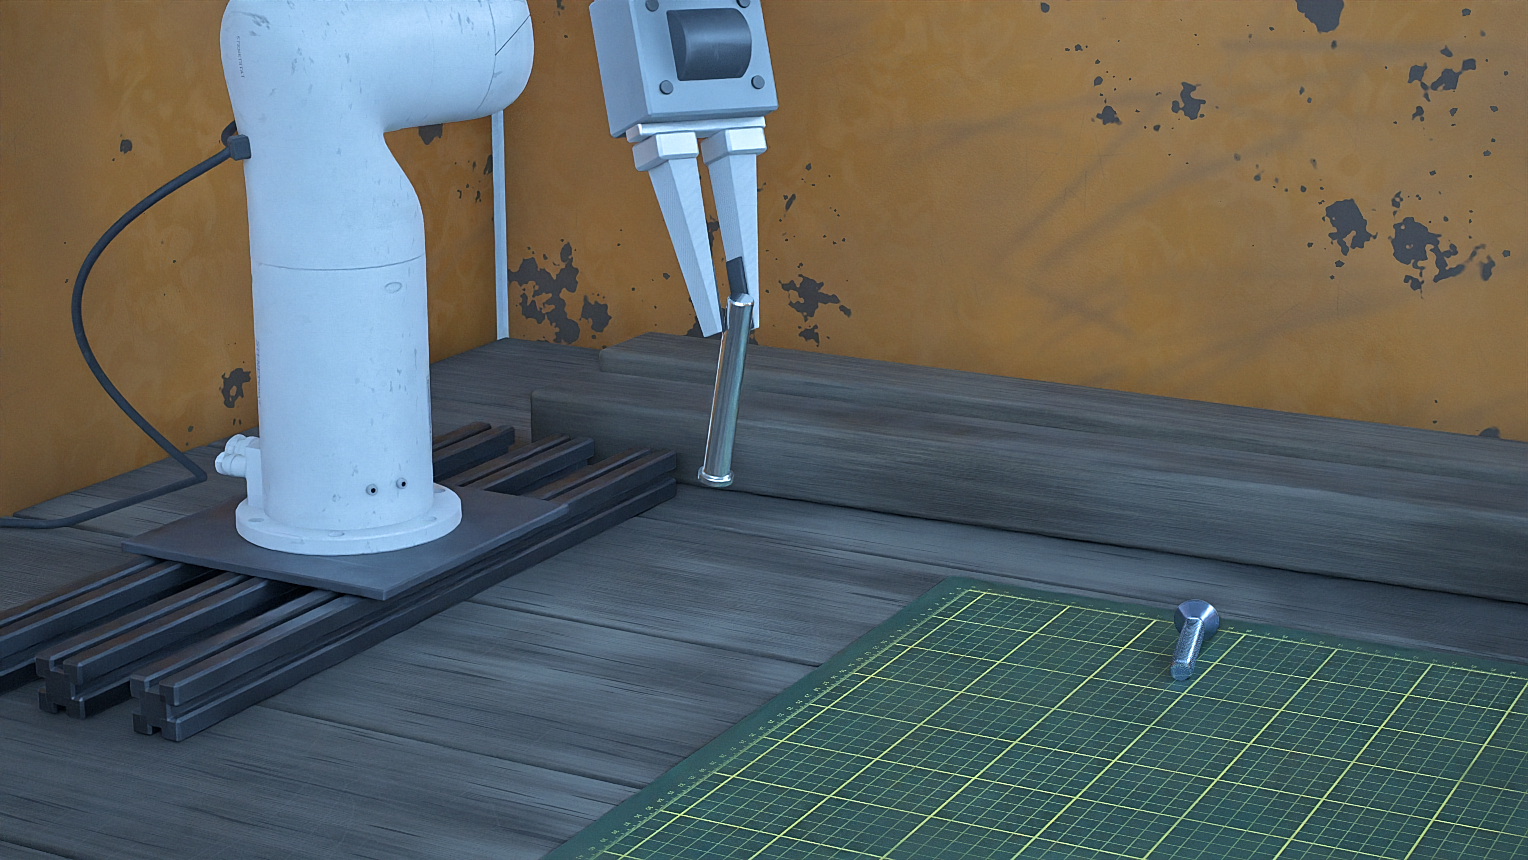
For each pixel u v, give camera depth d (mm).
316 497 1464
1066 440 1632
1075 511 1595
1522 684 1361
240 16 1404
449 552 1461
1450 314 1756
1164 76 1813
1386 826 1188
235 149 1427
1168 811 1204
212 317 1812
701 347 1868
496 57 1464
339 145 1410
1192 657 1371
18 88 1626
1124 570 1550
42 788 1237
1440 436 1641
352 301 1436
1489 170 1722
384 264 1440
